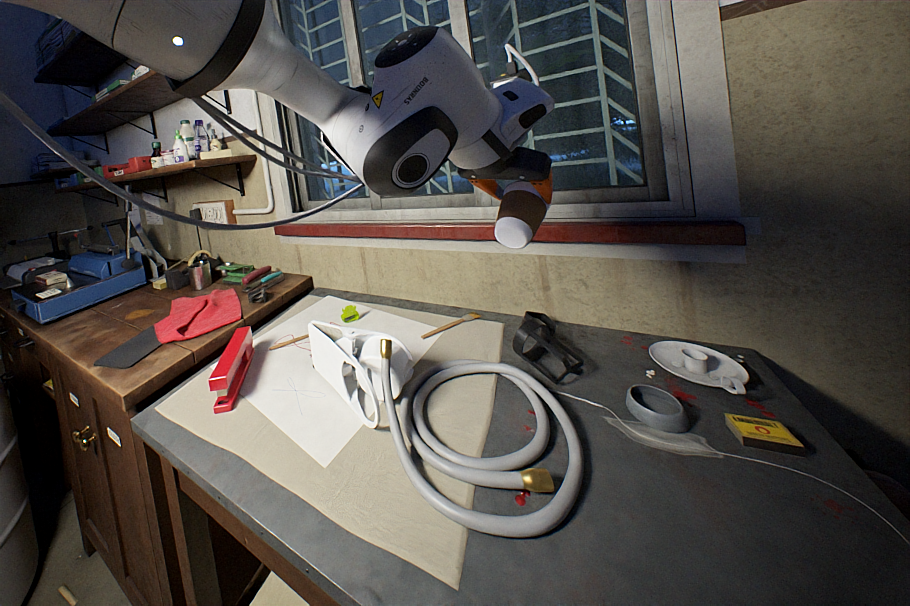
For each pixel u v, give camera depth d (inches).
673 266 23.37
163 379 26.81
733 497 13.72
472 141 13.56
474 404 20.48
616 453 16.23
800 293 20.21
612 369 21.63
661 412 17.84
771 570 11.47
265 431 20.87
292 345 30.27
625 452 16.21
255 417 22.18
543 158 15.24
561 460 16.30
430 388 21.89
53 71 66.21
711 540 12.49
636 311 24.86
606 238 24.39
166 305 41.02
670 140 22.60
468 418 19.53
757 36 19.99
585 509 14.10
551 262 27.70
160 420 23.29
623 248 24.78
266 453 19.25
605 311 25.96
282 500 16.43
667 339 23.63
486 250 30.52
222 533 30.85
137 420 23.64
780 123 19.88
